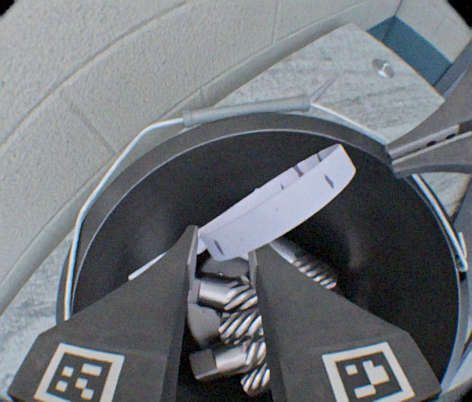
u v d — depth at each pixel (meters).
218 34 0.377
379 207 0.217
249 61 0.509
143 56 0.313
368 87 0.513
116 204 0.171
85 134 0.344
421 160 0.084
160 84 0.386
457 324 0.143
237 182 0.246
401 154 0.095
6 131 0.222
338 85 0.512
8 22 0.128
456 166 0.074
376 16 0.751
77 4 0.176
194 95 0.479
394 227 0.214
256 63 0.534
